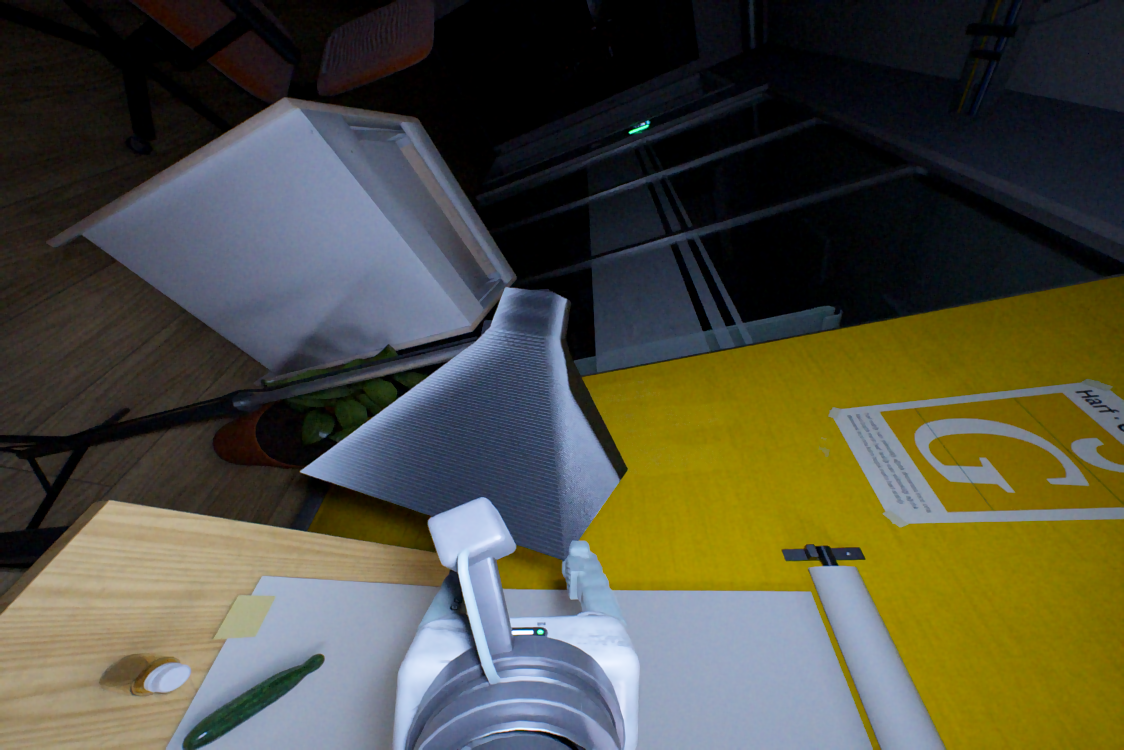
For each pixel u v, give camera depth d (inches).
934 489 26.19
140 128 41.39
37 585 12.52
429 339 38.92
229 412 20.09
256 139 27.01
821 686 21.36
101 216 32.41
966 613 21.67
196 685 15.15
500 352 13.52
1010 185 43.59
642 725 22.88
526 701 4.31
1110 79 44.97
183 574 15.75
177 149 47.77
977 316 33.79
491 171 151.30
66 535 13.79
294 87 46.58
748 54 127.42
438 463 11.80
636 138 111.68
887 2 73.78
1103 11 43.67
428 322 37.81
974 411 28.62
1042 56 51.06
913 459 27.90
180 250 34.61
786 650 22.89
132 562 14.56
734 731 21.36
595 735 4.32
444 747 4.19
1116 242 35.20
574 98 300.68
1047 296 32.73
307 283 35.85
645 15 270.68
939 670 20.58
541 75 331.19
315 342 41.61
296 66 70.79
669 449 35.78
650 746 22.14
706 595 26.26
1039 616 20.61
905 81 71.03
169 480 38.01
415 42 38.98
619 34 304.76
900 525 25.45
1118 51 43.50
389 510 43.40
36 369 32.42
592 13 287.16
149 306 40.63
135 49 40.82
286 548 19.49
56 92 38.87
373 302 36.69
